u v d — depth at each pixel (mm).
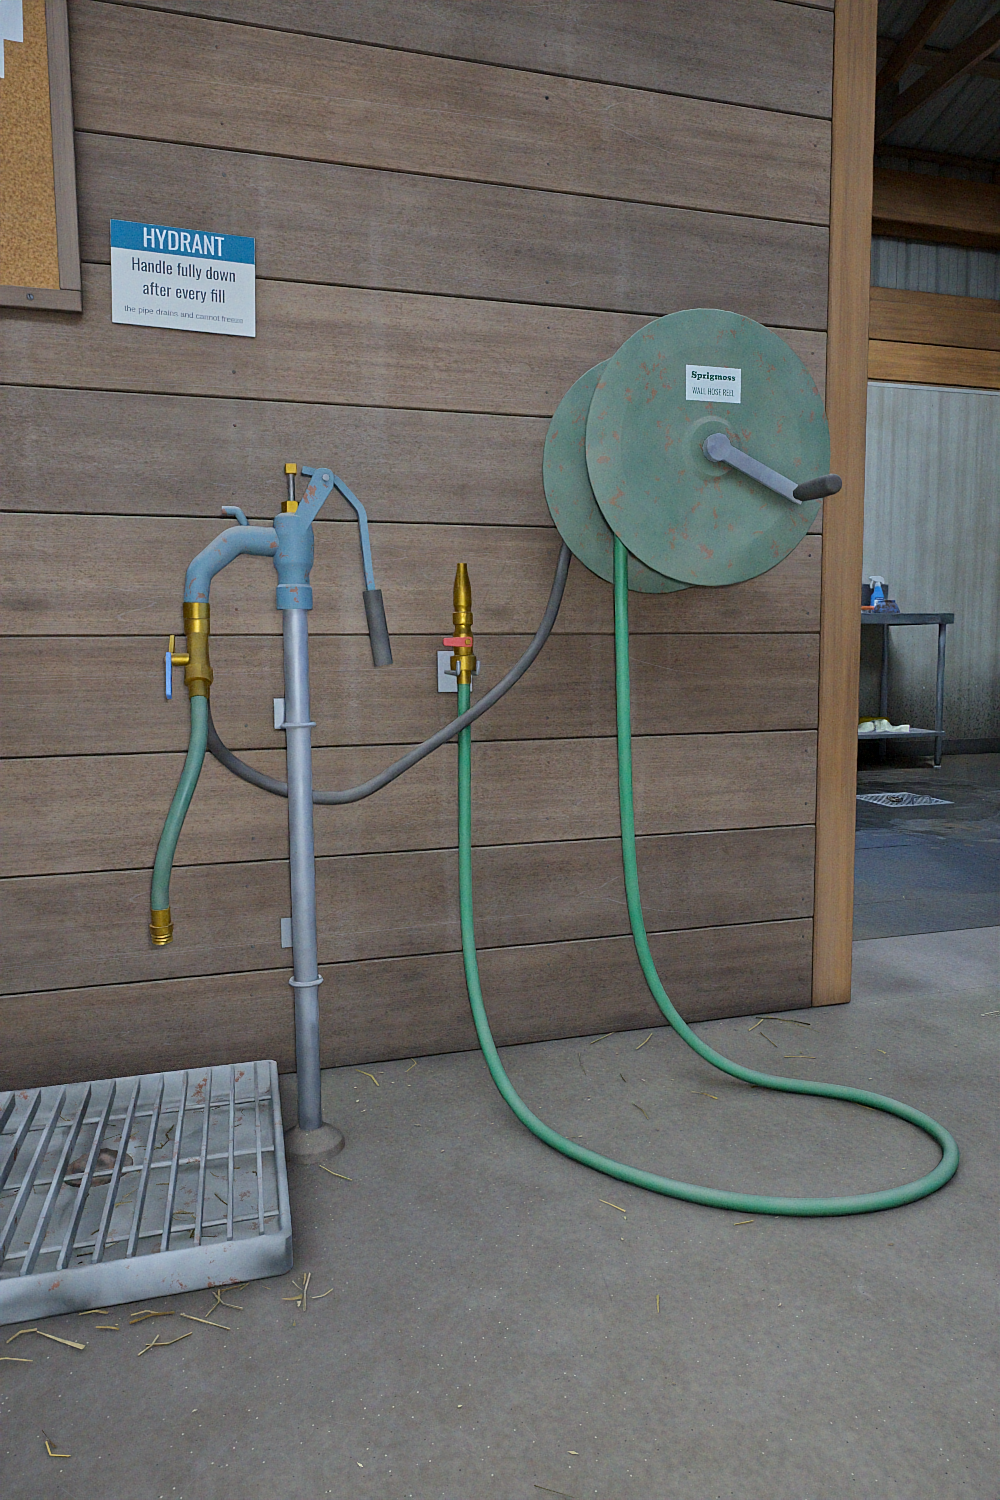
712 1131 1431
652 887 1790
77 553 1470
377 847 1640
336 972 1641
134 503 1486
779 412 1462
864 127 1766
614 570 1494
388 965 1665
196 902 1566
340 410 1558
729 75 1687
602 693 1728
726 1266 1120
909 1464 847
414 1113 1494
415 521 1608
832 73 1742
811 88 1732
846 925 1915
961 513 6051
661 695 1760
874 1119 1464
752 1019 1859
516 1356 980
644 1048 1729
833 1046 1731
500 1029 1733
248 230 1494
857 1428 887
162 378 1480
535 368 1639
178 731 1535
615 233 1656
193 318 1481
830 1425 890
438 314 1586
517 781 1698
